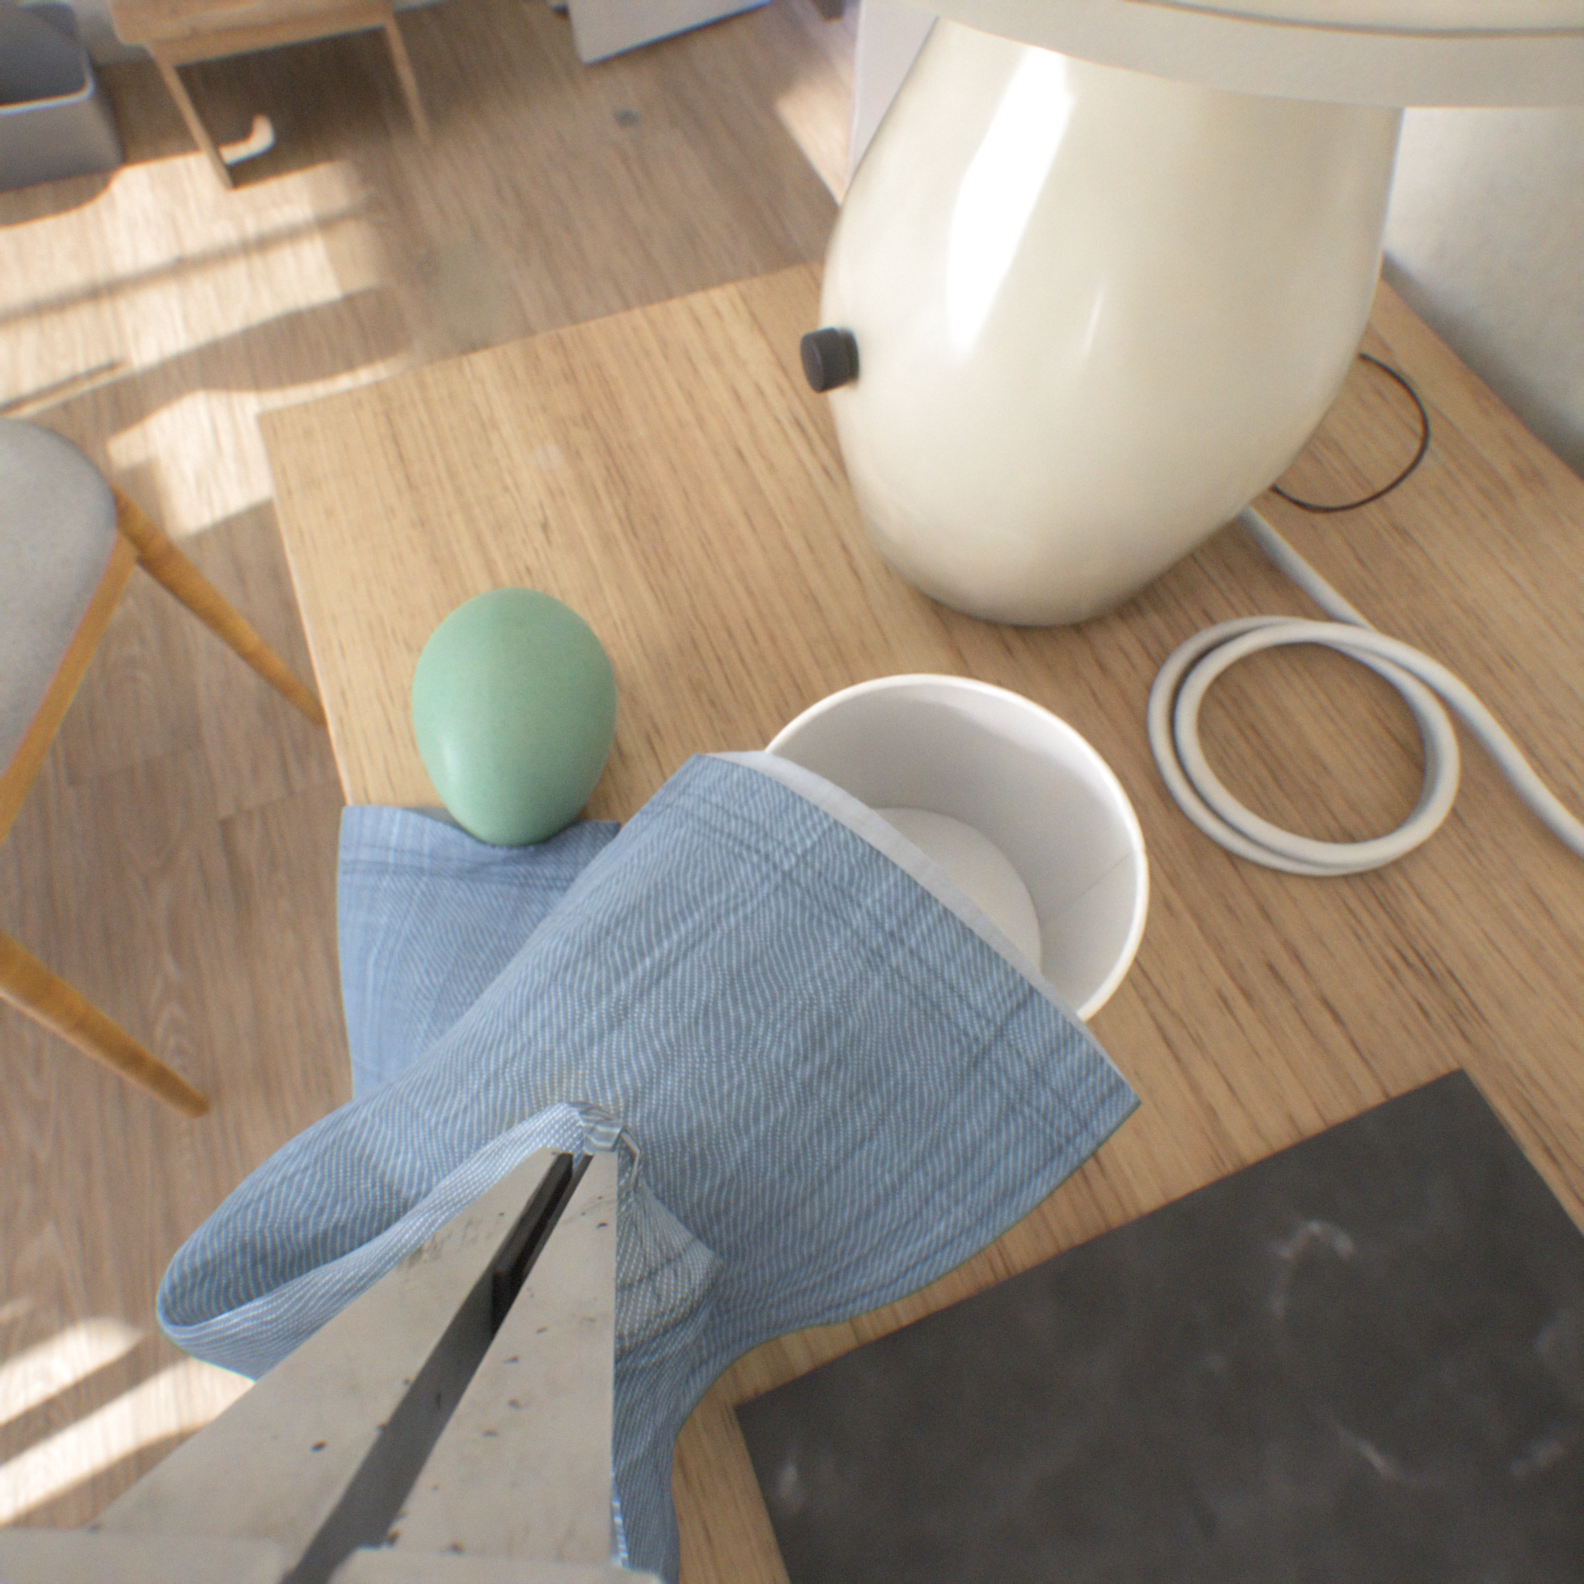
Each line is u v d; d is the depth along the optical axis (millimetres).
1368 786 324
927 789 303
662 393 399
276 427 391
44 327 1538
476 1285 118
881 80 872
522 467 382
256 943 1121
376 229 1640
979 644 348
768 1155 197
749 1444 244
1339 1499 240
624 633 349
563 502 375
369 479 379
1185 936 303
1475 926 304
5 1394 937
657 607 354
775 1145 198
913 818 311
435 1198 173
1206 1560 235
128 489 1403
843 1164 203
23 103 1672
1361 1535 238
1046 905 292
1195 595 357
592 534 368
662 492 377
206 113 1765
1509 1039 289
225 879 1154
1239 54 120
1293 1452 244
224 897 1144
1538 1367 253
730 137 1746
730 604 355
